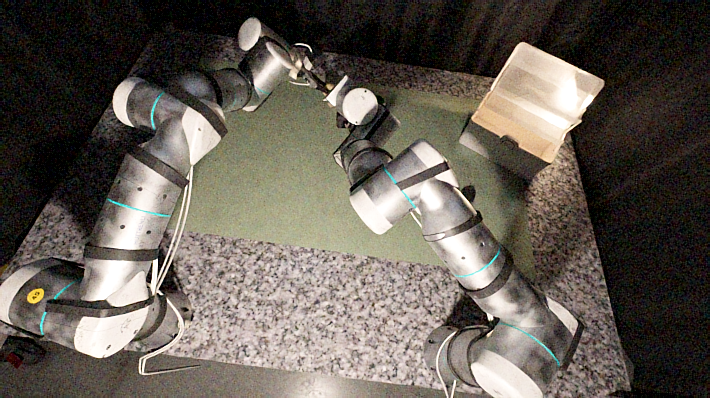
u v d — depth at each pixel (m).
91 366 1.467
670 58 0.953
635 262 0.975
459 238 0.517
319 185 1.116
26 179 0.937
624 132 1.084
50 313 0.496
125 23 1.228
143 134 1.145
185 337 0.870
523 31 1.250
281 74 0.902
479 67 1.416
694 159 0.837
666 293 0.855
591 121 1.245
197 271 0.950
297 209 1.068
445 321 0.950
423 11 1.218
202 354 0.855
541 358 0.530
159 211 0.556
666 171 0.906
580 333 0.569
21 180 0.926
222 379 1.490
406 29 1.291
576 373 0.918
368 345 0.902
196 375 1.488
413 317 0.947
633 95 1.063
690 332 0.792
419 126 1.277
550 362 0.532
